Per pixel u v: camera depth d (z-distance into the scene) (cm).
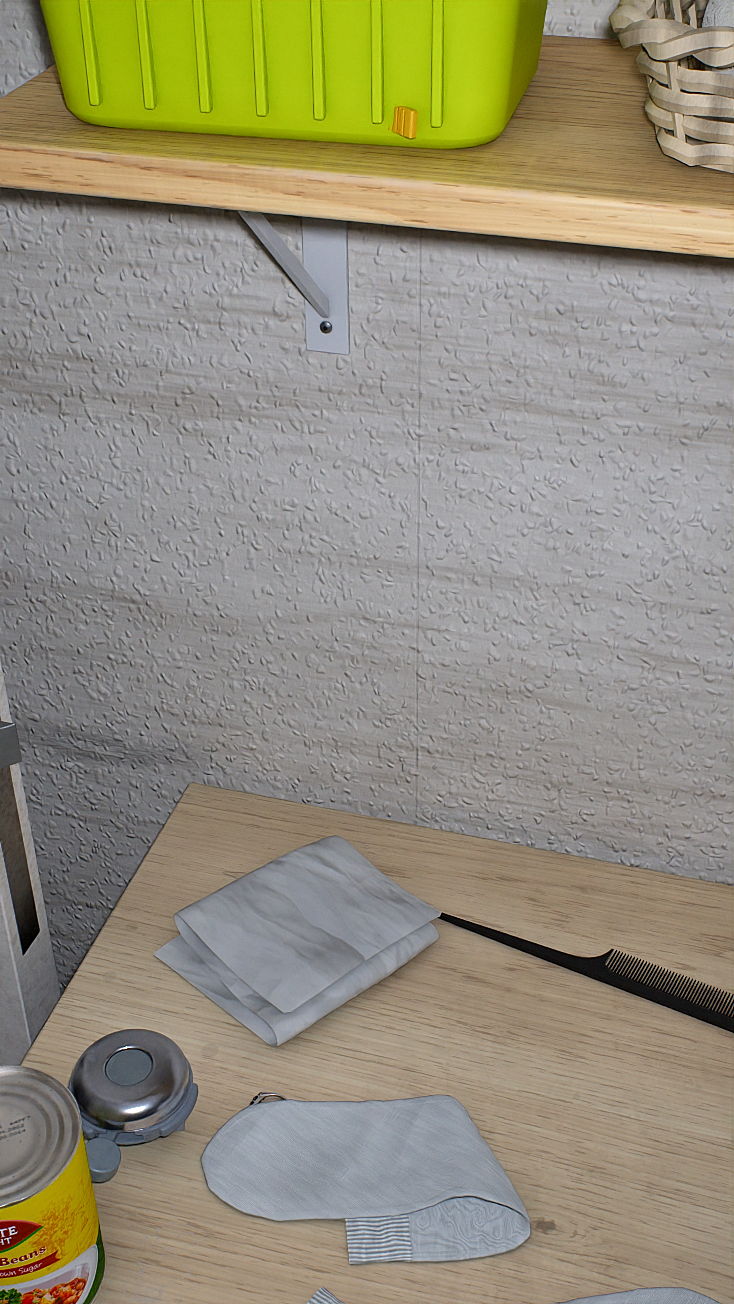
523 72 61.8
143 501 94.8
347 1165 79.8
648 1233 76.9
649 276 78.0
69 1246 70.8
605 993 89.3
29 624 103.1
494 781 99.1
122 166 60.1
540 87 66.0
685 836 97.1
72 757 108.9
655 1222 77.4
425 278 81.5
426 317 82.7
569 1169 79.9
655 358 80.3
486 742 97.5
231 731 103.2
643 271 77.9
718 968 90.7
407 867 97.8
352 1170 79.6
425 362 84.2
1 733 83.8
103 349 89.6
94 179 60.8
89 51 59.6
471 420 85.3
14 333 90.7
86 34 59.3
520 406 84.0
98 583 99.4
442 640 94.1
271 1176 79.5
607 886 96.2
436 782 100.5
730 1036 86.7
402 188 57.4
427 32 56.5
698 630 88.5
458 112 58.2
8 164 61.5
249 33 58.1
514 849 98.9
